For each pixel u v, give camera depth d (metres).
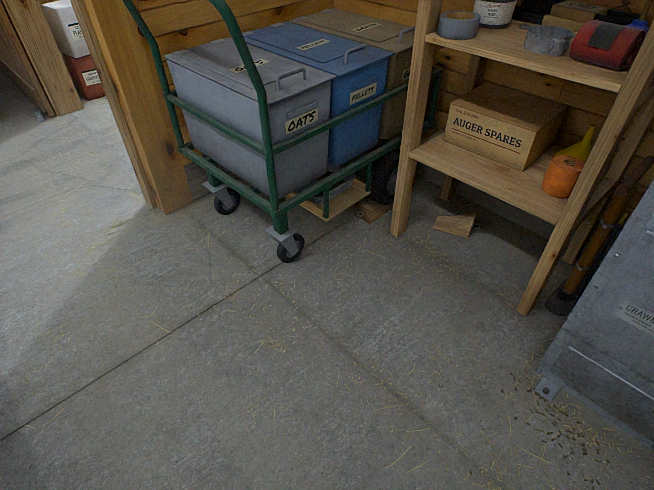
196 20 1.526
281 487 1.037
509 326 1.382
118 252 1.677
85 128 2.479
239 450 1.104
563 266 1.580
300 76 1.226
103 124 2.513
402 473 1.056
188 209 1.880
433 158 1.412
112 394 1.226
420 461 1.076
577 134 1.411
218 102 1.271
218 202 1.763
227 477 1.055
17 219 1.846
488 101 1.402
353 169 1.488
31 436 1.140
